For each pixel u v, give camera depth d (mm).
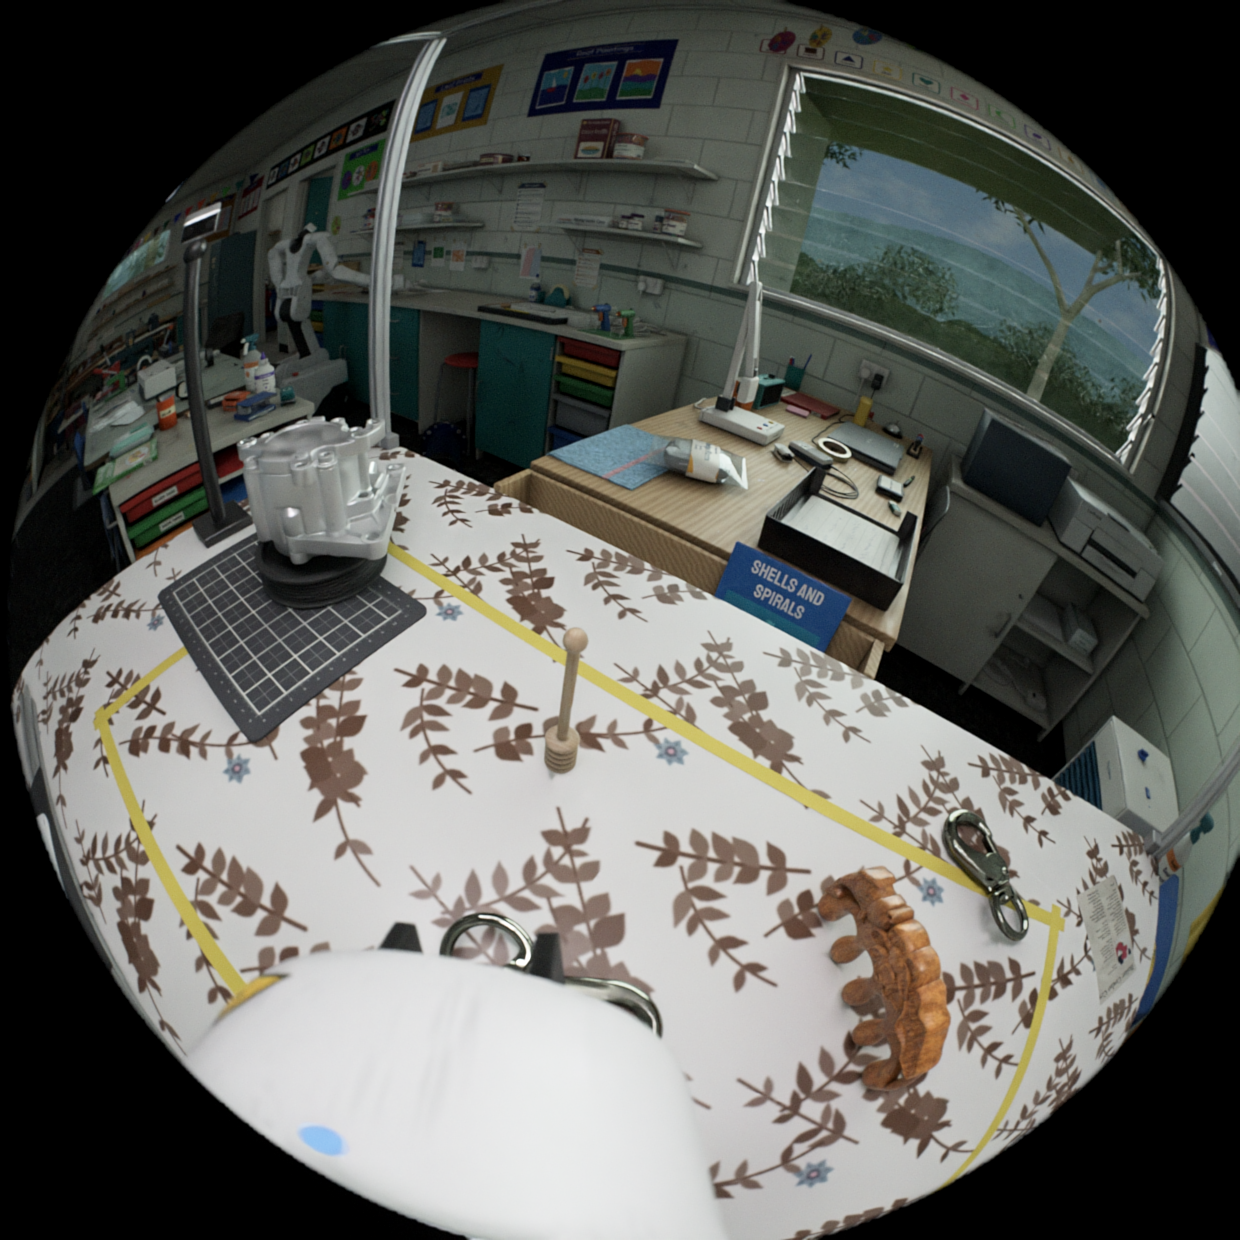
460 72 1602
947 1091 161
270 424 1163
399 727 302
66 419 1888
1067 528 1277
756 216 1707
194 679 281
